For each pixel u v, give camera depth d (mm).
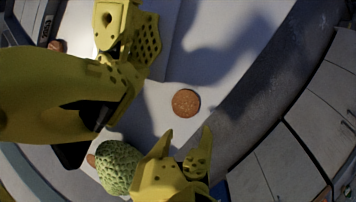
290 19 854
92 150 313
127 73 119
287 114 1079
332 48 734
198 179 97
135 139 284
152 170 106
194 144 1409
